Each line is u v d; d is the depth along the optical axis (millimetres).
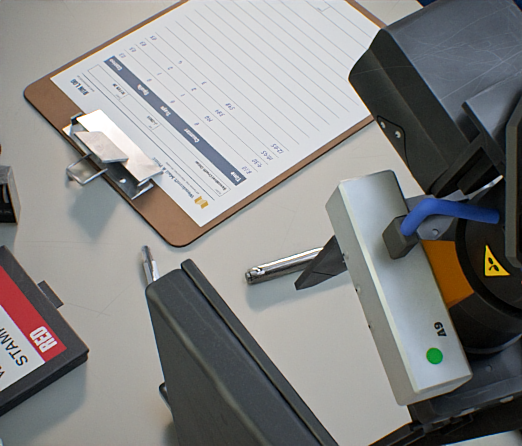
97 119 966
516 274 420
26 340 827
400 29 415
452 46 416
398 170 957
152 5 1066
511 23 426
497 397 486
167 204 923
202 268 891
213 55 1025
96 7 1062
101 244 901
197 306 401
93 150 919
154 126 972
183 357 406
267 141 967
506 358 510
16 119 976
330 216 457
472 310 455
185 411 464
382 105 436
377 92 435
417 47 413
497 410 540
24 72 1009
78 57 1018
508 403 537
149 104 987
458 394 483
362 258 434
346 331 862
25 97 989
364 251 432
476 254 437
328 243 542
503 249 418
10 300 847
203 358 390
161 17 1052
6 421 807
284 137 970
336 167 957
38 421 808
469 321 468
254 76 1011
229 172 945
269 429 375
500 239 418
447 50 415
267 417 377
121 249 899
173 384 455
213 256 898
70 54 1024
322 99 998
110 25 1048
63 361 818
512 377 492
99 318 861
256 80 1008
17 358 818
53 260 890
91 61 1015
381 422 817
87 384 827
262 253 902
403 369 421
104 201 927
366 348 853
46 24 1046
